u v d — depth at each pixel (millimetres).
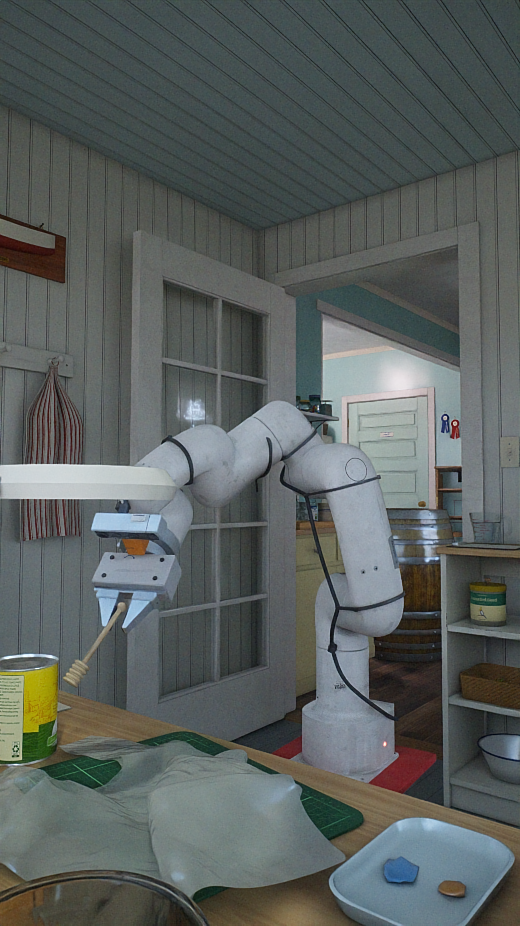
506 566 2459
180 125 2393
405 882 500
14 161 2299
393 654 4208
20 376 2288
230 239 3181
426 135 2456
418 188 2812
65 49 1988
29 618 2283
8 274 2266
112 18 1858
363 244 2966
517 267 2541
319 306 4378
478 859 532
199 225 3016
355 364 7170
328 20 1864
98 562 2516
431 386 6618
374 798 648
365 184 2842
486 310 2607
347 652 991
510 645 2490
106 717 884
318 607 1021
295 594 3298
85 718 880
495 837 574
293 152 2579
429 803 638
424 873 512
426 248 2759
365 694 1002
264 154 2595
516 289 2539
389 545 918
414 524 4219
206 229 3051
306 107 2281
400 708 3278
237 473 938
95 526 838
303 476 968
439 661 4217
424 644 4176
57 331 2410
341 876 495
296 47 1976
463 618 2376
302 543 3443
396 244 2846
